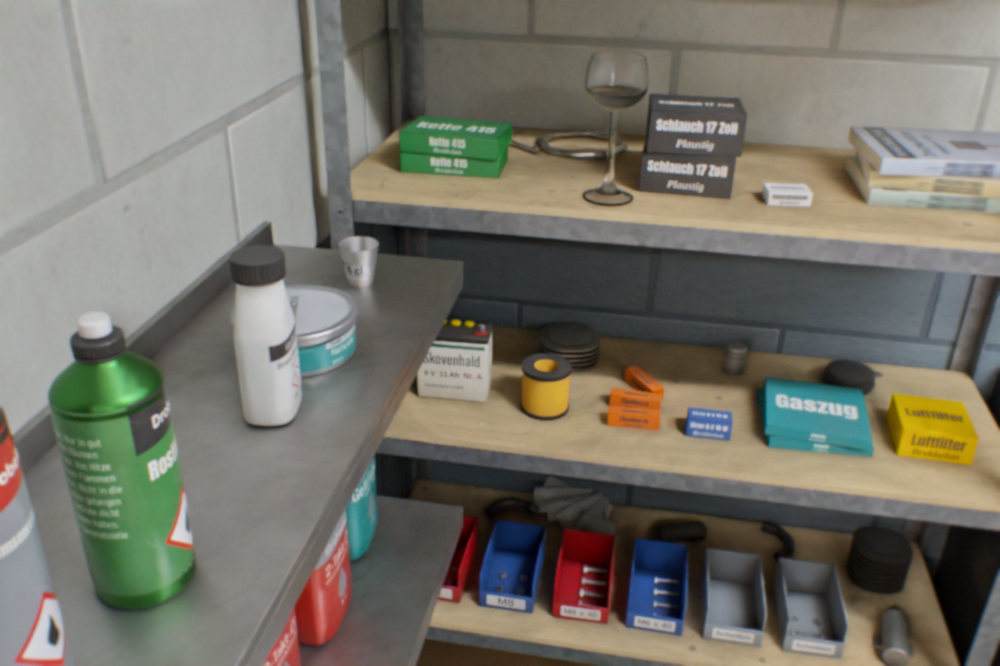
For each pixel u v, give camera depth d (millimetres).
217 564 638
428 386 1549
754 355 1719
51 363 770
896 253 1190
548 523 1891
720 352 1727
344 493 741
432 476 2025
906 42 1456
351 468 753
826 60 1491
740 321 1726
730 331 1736
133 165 860
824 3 1453
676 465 1401
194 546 654
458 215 1277
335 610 1067
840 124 1532
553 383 1475
